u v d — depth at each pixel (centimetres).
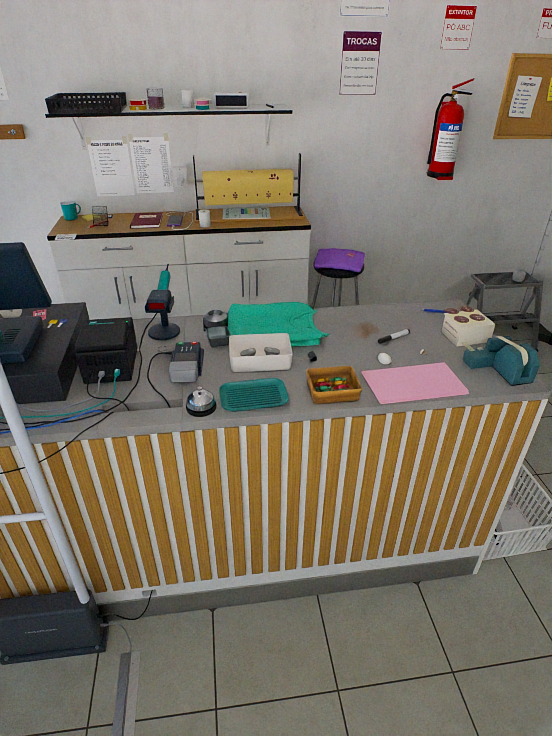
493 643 172.7
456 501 167.7
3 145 257.8
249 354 154.7
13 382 131.7
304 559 172.9
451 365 153.9
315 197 296.8
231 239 269.6
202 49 246.4
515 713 154.5
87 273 268.9
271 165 282.9
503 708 155.7
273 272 284.1
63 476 135.2
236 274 281.6
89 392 141.0
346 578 183.9
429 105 276.3
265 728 151.0
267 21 243.5
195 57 247.9
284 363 149.0
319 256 301.3
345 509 160.4
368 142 283.1
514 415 146.7
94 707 155.2
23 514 133.3
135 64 246.0
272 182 270.9
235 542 162.0
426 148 289.5
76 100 229.2
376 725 151.8
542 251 337.5
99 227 264.9
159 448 134.4
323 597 186.8
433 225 317.7
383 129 280.2
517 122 287.4
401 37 255.5
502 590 189.4
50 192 274.2
